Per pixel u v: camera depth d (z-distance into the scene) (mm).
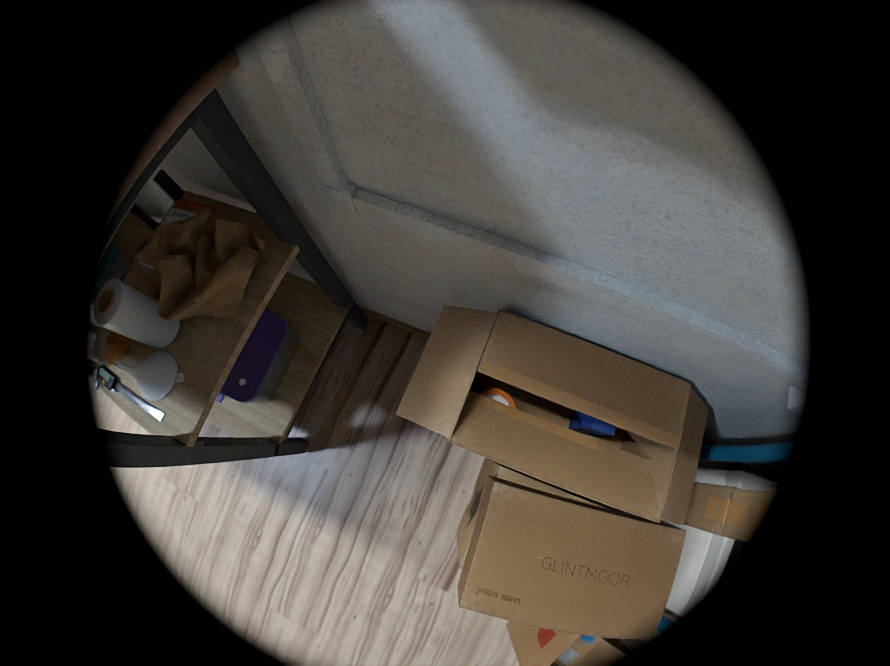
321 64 283
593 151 272
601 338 610
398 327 1120
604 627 540
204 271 554
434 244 535
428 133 327
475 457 1002
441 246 532
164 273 482
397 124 329
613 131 246
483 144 314
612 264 404
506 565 582
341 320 907
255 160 425
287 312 909
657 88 198
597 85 217
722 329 406
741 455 641
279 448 816
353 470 989
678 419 565
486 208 404
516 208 382
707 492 621
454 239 461
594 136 258
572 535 597
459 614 867
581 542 593
